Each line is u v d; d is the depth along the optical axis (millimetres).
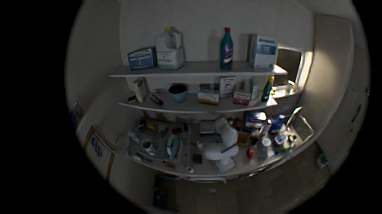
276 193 399
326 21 486
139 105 651
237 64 755
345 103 483
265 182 717
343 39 286
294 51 1006
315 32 747
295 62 1071
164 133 869
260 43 612
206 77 863
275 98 1048
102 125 286
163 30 667
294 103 1164
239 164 604
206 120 1060
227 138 403
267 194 454
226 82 803
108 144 257
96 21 196
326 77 652
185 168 542
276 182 635
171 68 611
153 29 648
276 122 824
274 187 548
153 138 699
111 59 521
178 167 536
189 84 874
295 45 817
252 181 805
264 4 646
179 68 644
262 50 635
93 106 239
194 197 527
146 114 972
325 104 625
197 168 561
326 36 568
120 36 592
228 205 392
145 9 558
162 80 832
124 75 516
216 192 663
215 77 871
